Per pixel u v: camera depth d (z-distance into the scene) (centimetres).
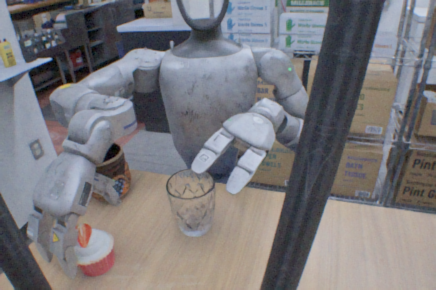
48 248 42.3
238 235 50.4
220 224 52.8
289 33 129.3
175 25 218.6
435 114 131.0
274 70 63.2
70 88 51.4
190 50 62.4
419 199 149.2
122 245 50.0
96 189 44.8
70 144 40.0
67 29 379.6
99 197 57.3
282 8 298.1
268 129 50.8
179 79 62.5
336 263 44.3
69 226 38.0
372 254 45.0
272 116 53.8
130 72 61.0
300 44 130.8
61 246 37.5
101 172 54.7
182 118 66.4
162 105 258.8
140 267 46.0
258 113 54.3
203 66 61.6
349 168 153.2
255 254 46.9
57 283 44.0
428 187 144.3
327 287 41.1
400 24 146.2
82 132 40.4
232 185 42.7
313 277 42.6
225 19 134.9
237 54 62.2
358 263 43.9
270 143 48.8
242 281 43.0
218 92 62.7
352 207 54.0
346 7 13.0
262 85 146.0
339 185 160.3
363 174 152.3
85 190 39.3
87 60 430.7
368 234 48.4
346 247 46.6
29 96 163.4
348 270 43.0
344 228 50.0
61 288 43.2
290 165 164.1
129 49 240.6
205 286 42.7
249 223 52.6
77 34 397.7
